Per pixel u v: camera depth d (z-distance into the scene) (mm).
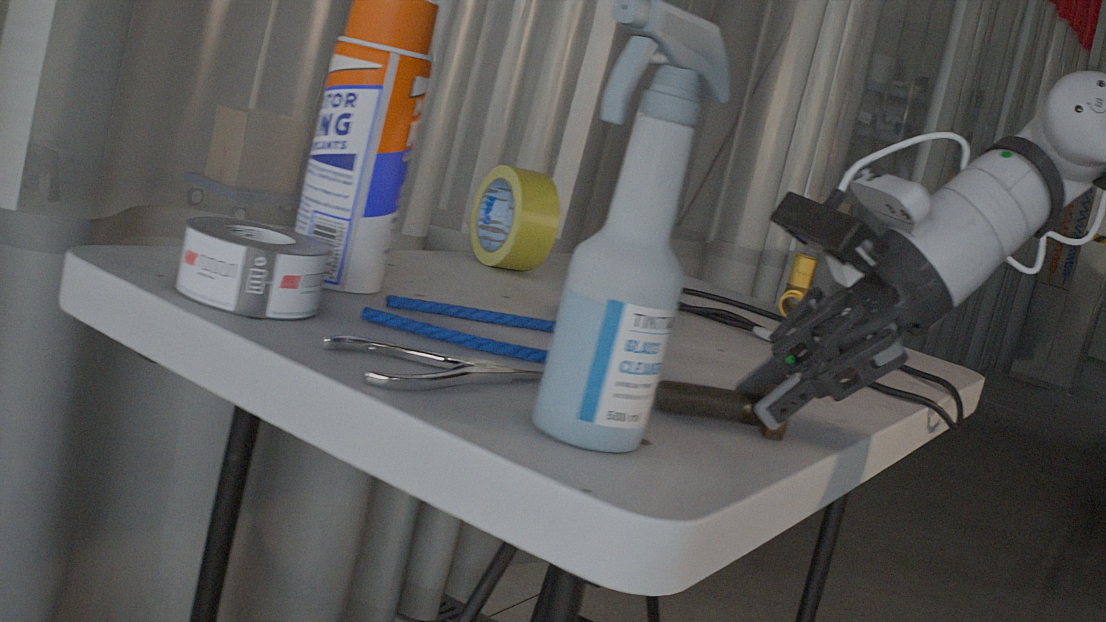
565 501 599
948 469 4043
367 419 667
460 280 1119
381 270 953
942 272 762
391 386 692
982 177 774
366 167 910
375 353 764
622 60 631
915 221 741
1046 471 4400
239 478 917
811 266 1419
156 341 765
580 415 665
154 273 829
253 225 851
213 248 768
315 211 920
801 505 762
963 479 3946
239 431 906
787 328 836
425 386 707
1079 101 750
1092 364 8798
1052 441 5072
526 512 612
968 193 772
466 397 718
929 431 1111
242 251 766
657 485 637
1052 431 5330
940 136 797
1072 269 6802
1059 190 773
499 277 1192
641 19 613
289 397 700
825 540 1343
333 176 911
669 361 983
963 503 3621
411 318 900
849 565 2787
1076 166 782
